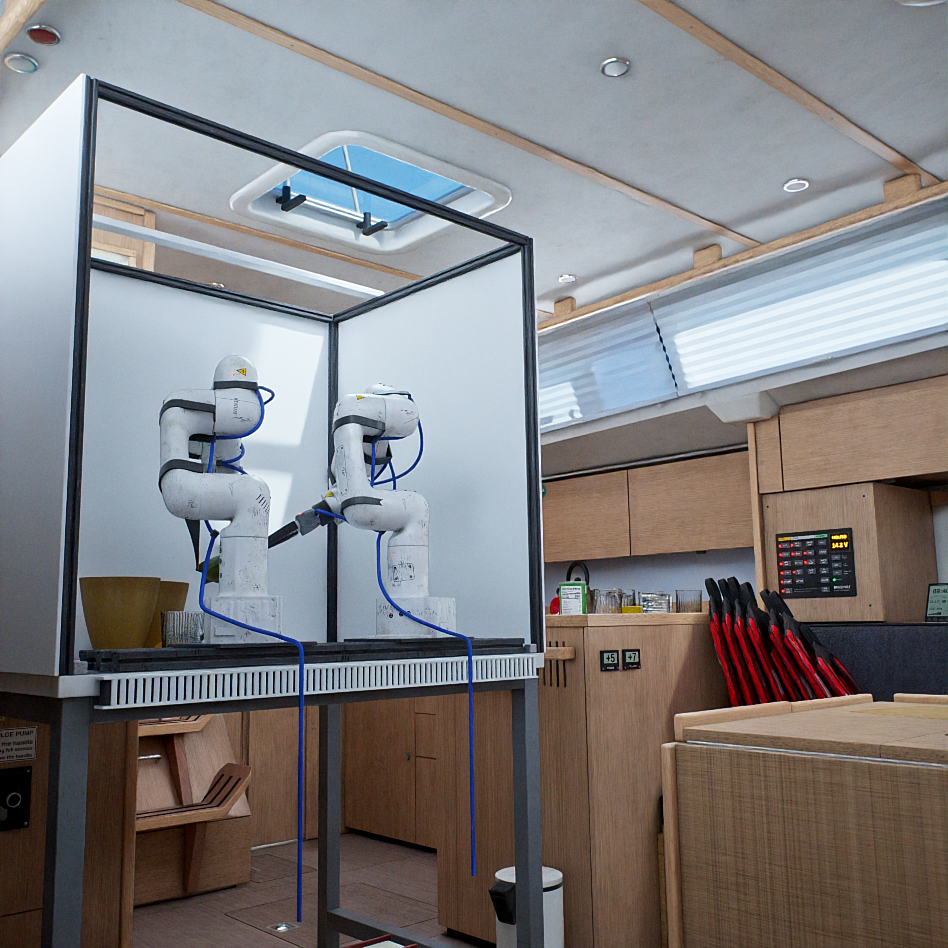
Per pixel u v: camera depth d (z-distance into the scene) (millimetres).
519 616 2073
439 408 2324
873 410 2920
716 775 1610
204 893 3379
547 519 4180
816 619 3016
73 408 1409
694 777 1641
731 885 1572
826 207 2619
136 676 1394
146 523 2245
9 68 1908
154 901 3241
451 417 2289
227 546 1634
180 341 2357
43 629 1392
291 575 2491
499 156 2302
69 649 1366
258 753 4090
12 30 1654
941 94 2060
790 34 1839
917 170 2394
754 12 1770
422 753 3972
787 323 2931
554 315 3352
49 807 1360
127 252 2502
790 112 2123
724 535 3523
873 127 2194
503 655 1933
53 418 1437
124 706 1377
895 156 2319
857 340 2793
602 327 3421
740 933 1553
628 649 2652
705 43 1851
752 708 1844
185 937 2906
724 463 3549
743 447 3541
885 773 1405
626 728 2615
